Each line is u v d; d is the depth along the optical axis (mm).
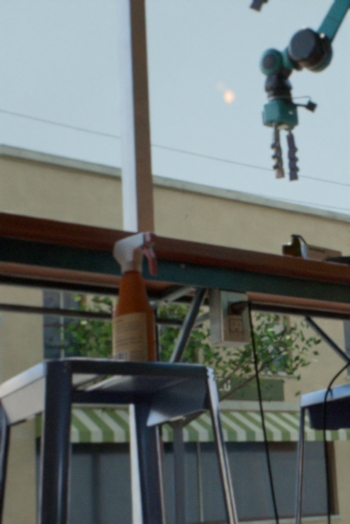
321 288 2091
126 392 1779
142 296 1649
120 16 2321
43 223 1633
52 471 1362
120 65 2304
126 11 2292
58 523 1337
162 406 1729
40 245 1669
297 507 1996
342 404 2148
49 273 1879
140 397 1791
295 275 2040
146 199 2207
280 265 1969
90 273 1727
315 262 2035
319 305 2344
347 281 2127
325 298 2093
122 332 1637
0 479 1602
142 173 2214
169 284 2034
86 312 1919
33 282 1883
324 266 2050
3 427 1613
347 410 2149
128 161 2234
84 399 1730
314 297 2072
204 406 1584
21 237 1644
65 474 1355
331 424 2097
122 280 1671
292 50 2007
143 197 2203
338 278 2094
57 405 1389
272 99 2055
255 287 1969
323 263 2050
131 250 1668
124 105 2271
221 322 1906
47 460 1365
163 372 1502
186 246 1821
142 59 2277
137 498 2094
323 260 2213
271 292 1995
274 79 2051
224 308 1914
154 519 1772
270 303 2282
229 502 1524
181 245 1814
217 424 1560
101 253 1746
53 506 1346
